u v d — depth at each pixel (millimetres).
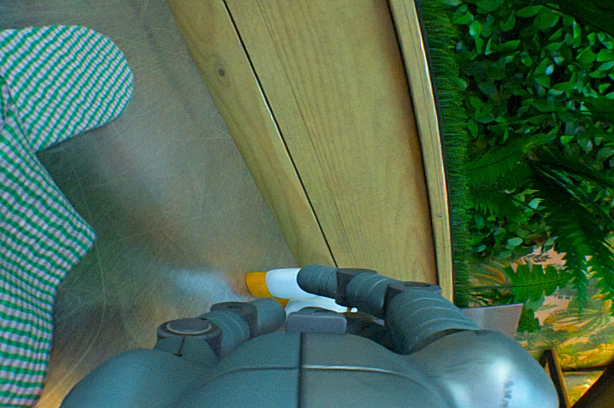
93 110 221
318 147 434
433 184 429
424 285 192
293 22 334
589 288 1001
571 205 542
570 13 419
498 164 493
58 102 195
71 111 204
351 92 379
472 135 681
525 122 643
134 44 270
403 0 292
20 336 139
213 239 353
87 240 191
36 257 167
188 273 308
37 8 183
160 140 296
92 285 211
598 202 739
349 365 67
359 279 223
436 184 429
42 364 146
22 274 158
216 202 368
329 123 409
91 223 219
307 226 531
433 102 359
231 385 59
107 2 240
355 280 224
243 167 435
